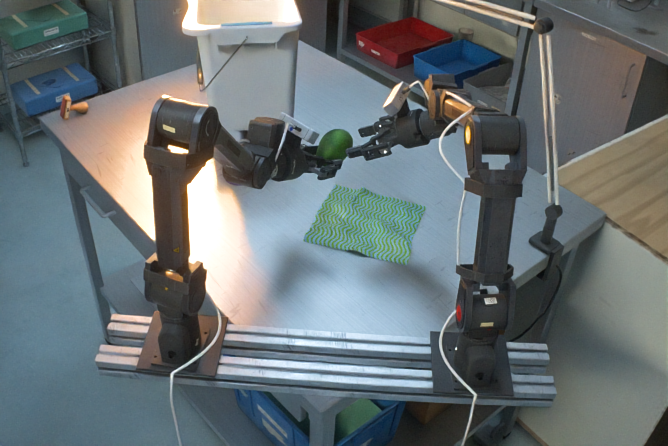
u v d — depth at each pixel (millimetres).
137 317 1250
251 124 1285
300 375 1167
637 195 1741
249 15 1836
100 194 1658
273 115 1744
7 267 2715
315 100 1984
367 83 2081
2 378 2278
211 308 1361
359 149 1427
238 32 1551
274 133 1296
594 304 1771
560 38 2804
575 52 2775
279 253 1467
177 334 1117
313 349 1223
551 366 1994
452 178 1710
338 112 1936
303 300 1363
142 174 1668
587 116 2858
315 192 1639
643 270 1599
